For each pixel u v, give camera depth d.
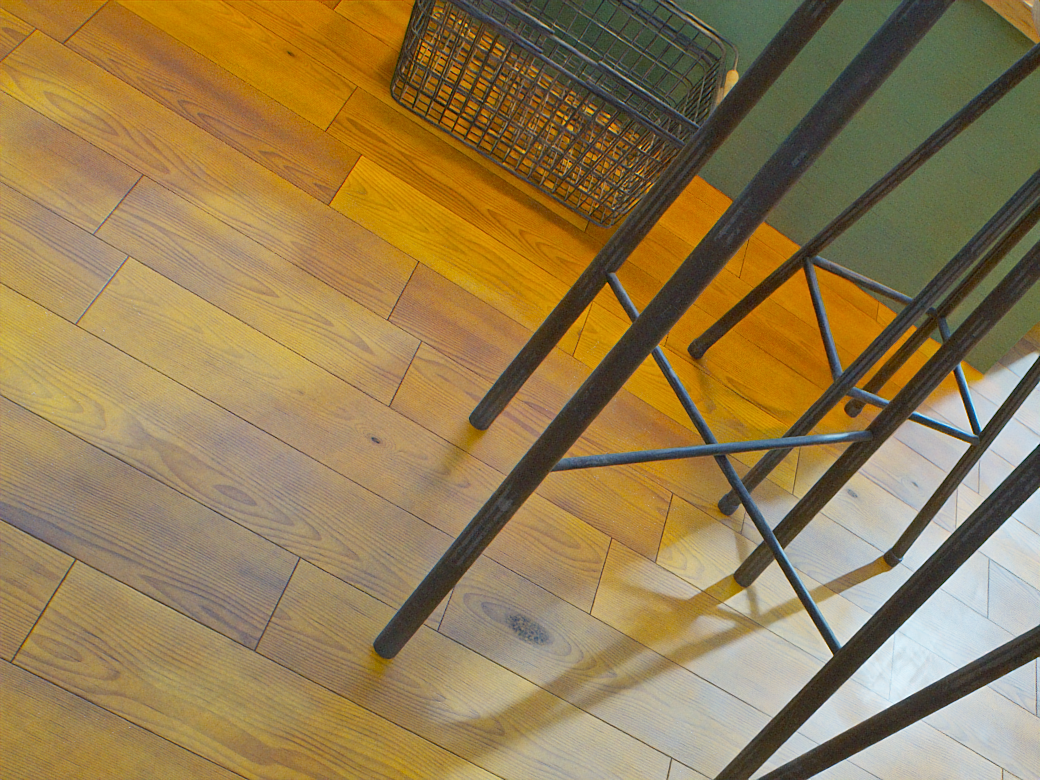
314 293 1.736
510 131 2.147
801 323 2.340
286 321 1.686
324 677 1.464
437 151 2.022
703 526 1.931
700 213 2.338
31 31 1.687
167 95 1.766
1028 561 2.365
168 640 1.381
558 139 2.150
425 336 1.810
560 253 2.063
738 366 2.173
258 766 1.369
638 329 1.207
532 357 1.679
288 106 1.888
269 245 1.734
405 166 1.964
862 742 1.227
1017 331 2.530
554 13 2.220
